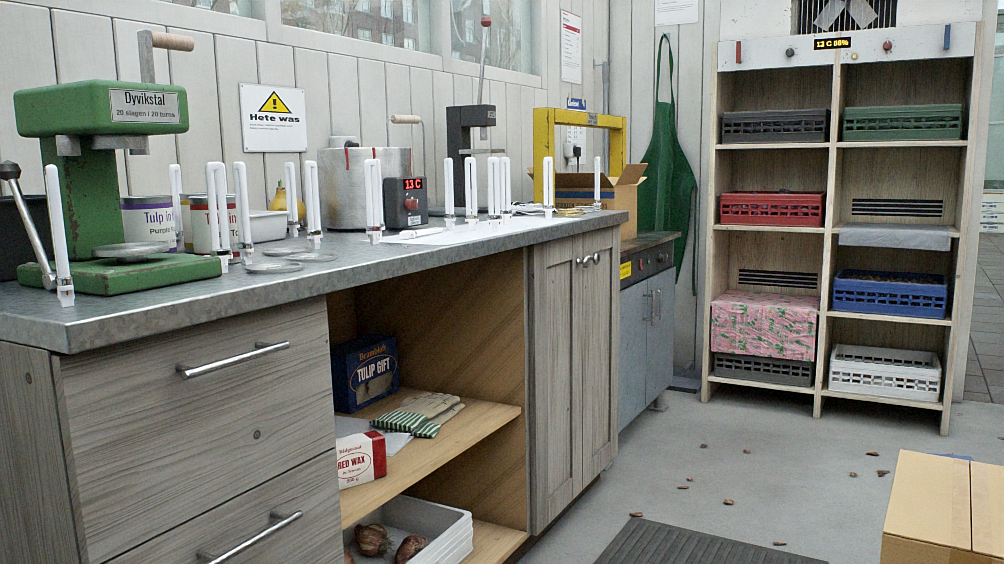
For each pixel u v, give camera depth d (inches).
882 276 117.45
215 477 37.63
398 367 76.25
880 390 110.04
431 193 91.85
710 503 87.31
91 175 39.48
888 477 92.95
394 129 84.34
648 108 138.35
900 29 100.08
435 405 68.70
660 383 114.30
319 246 53.28
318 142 73.69
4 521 35.17
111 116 34.83
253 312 39.13
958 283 101.81
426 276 73.93
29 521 33.78
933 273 114.75
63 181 38.47
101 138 36.57
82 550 31.82
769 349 116.36
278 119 68.59
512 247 62.28
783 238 125.34
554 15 118.65
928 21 102.45
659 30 134.81
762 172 125.22
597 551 77.12
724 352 121.03
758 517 83.56
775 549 76.06
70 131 35.61
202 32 60.77
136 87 35.91
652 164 138.09
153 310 32.66
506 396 71.56
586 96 132.41
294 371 42.14
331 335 76.37
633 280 100.60
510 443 72.27
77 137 36.82
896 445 103.21
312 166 52.11
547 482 74.79
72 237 38.98
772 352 116.21
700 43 131.58
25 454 32.81
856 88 115.79
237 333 38.27
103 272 35.23
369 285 77.88
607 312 87.30
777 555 74.69
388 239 58.71
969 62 104.08
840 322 122.99
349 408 69.38
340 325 77.49
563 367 76.98
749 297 123.54
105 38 53.22
